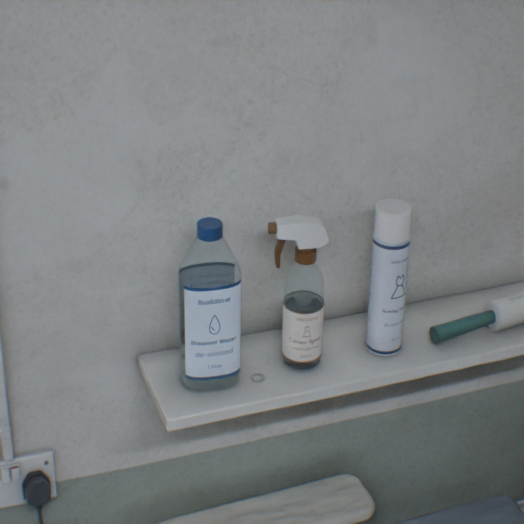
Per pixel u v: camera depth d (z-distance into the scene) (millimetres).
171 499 1956
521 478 2249
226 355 1702
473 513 2121
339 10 1684
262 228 1794
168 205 1720
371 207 1850
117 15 1568
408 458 2113
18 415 1779
